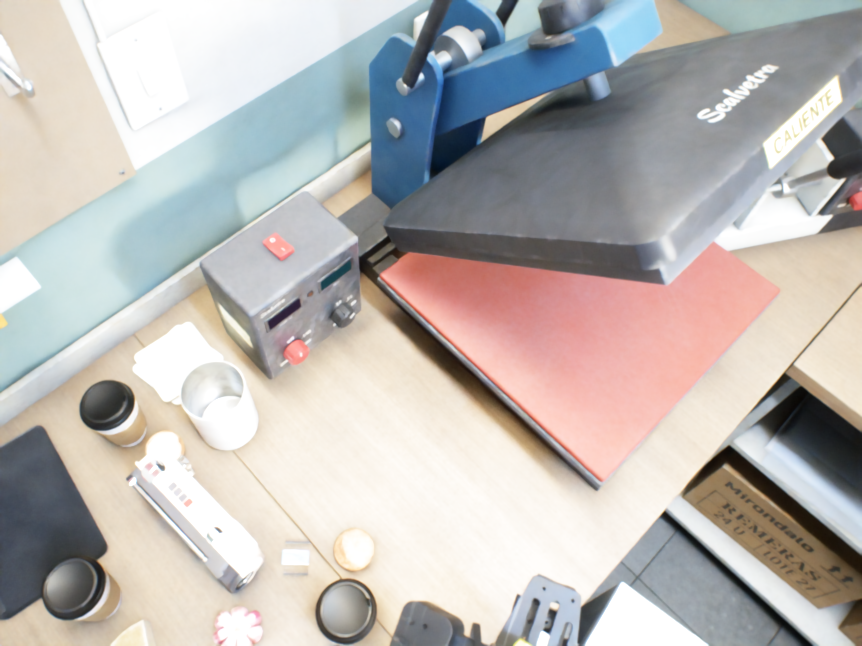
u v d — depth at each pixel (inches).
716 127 22.60
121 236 35.86
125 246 36.54
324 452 37.68
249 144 38.15
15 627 33.13
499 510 36.41
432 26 28.18
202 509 31.85
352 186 46.63
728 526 64.29
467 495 36.74
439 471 37.33
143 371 39.39
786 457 52.58
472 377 40.06
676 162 21.82
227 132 36.37
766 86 23.52
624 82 28.31
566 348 34.89
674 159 21.98
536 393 33.66
